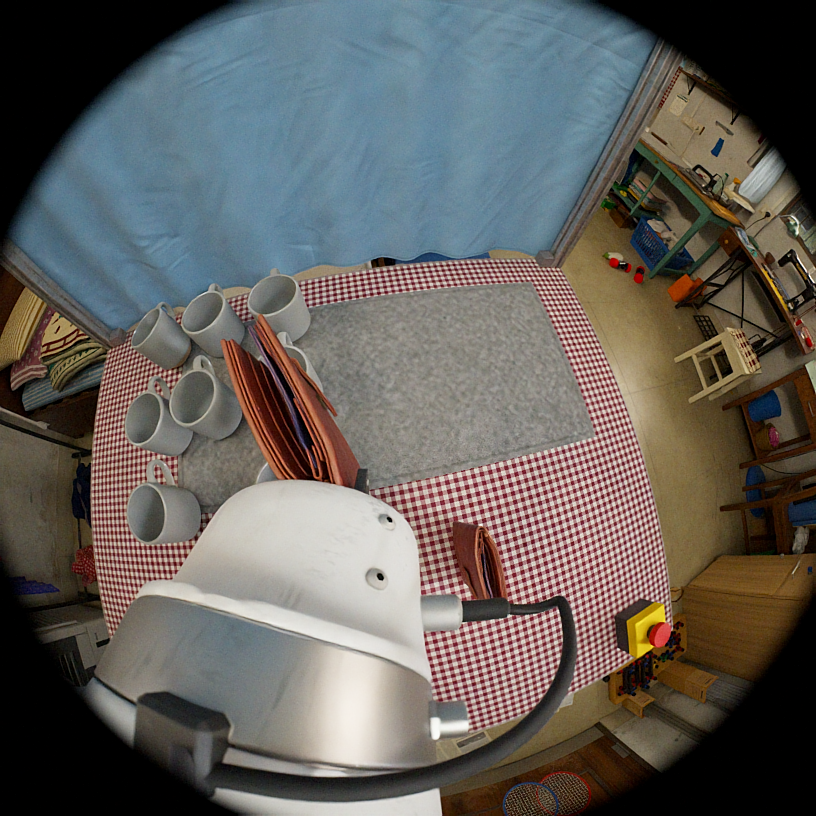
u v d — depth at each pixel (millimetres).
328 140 279
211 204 303
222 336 379
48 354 560
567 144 318
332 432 128
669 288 1673
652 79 158
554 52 176
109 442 369
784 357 1020
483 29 157
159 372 421
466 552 291
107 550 306
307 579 55
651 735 513
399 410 424
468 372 452
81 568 737
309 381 156
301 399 103
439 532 376
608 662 308
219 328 365
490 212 445
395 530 83
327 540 67
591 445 430
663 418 1322
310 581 55
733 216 1015
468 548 281
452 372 450
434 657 315
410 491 392
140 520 275
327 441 99
